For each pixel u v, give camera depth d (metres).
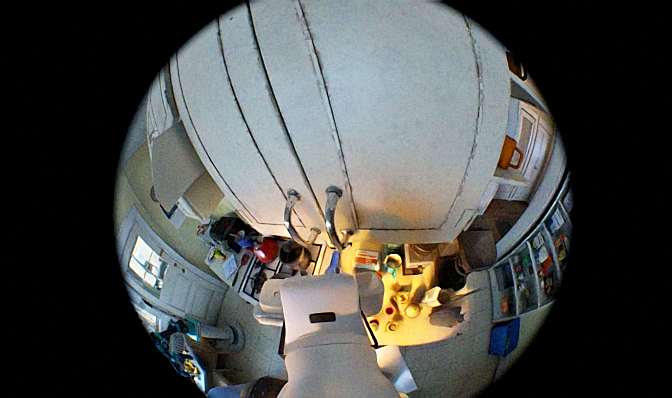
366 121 0.090
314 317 0.080
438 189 0.121
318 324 0.080
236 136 0.110
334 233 0.145
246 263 0.835
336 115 0.090
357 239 0.228
